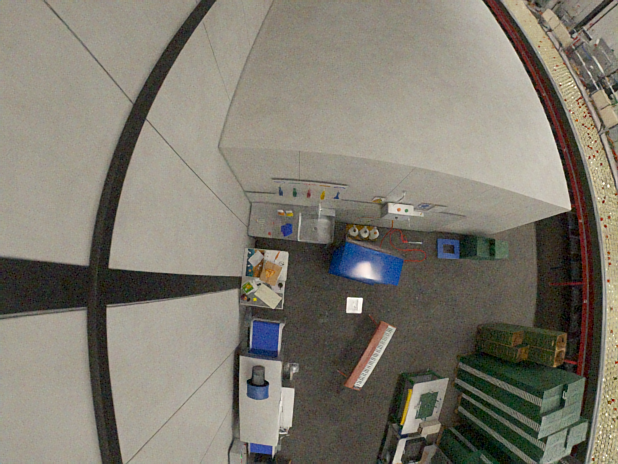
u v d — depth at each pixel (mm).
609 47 6483
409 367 4385
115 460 571
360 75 2448
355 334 4501
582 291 3862
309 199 3598
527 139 2485
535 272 4879
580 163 3571
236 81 2310
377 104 2370
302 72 2419
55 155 493
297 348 4411
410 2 3007
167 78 1085
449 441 3518
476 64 2719
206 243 2218
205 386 2070
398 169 2376
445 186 2589
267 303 3726
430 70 2563
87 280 707
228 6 1483
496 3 5528
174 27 941
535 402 1969
